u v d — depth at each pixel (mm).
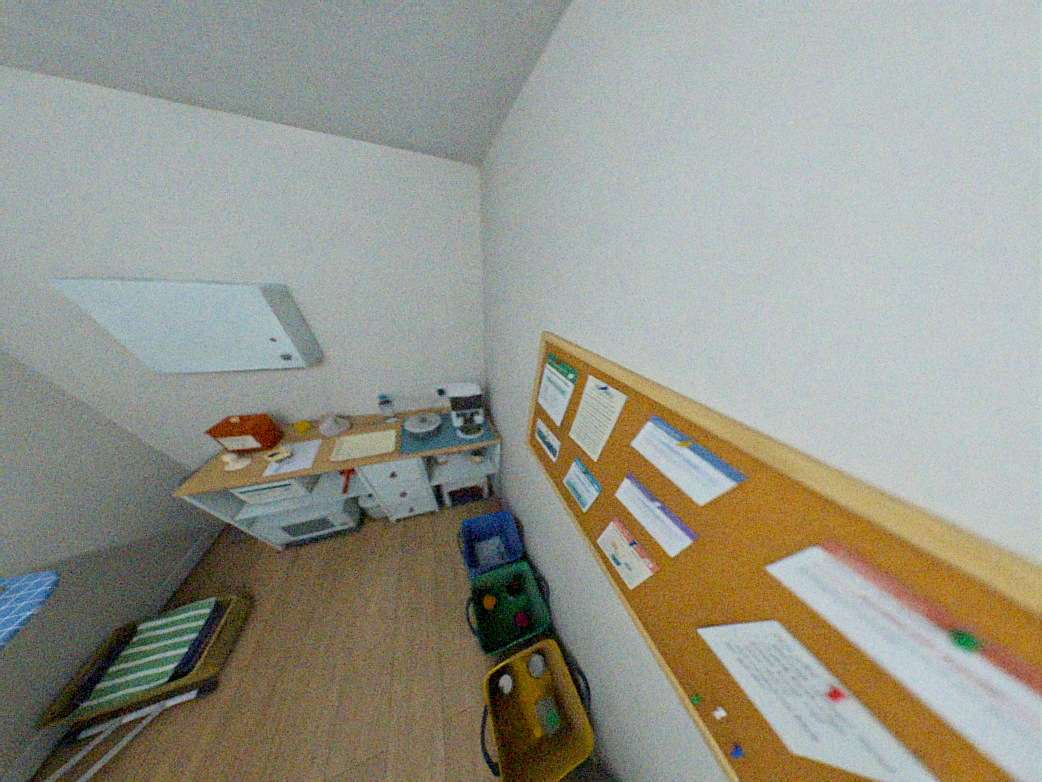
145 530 1139
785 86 178
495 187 789
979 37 118
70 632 883
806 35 165
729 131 212
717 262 237
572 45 368
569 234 456
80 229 735
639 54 274
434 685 978
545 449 726
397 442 1277
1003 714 134
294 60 490
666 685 414
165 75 554
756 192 202
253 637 1072
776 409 214
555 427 636
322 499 1251
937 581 147
